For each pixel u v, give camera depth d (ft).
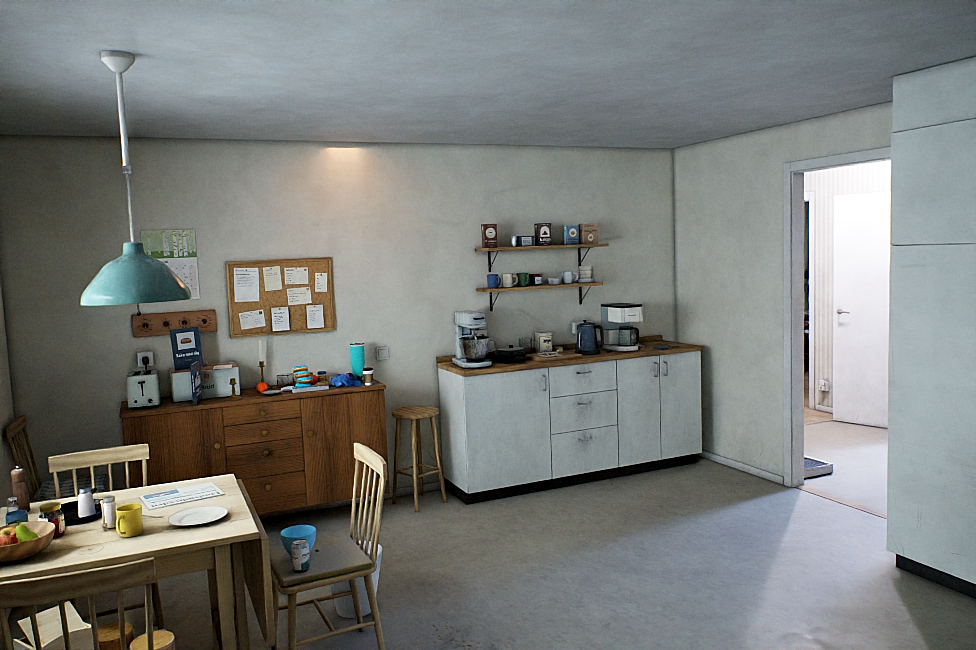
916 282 11.717
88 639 7.499
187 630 11.469
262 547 8.644
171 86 10.600
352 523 11.036
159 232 15.031
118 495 10.171
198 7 7.354
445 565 13.472
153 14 7.508
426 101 12.361
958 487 11.347
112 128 13.671
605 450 17.753
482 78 10.870
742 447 18.304
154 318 15.074
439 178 17.306
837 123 15.156
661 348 18.262
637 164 19.412
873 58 10.596
